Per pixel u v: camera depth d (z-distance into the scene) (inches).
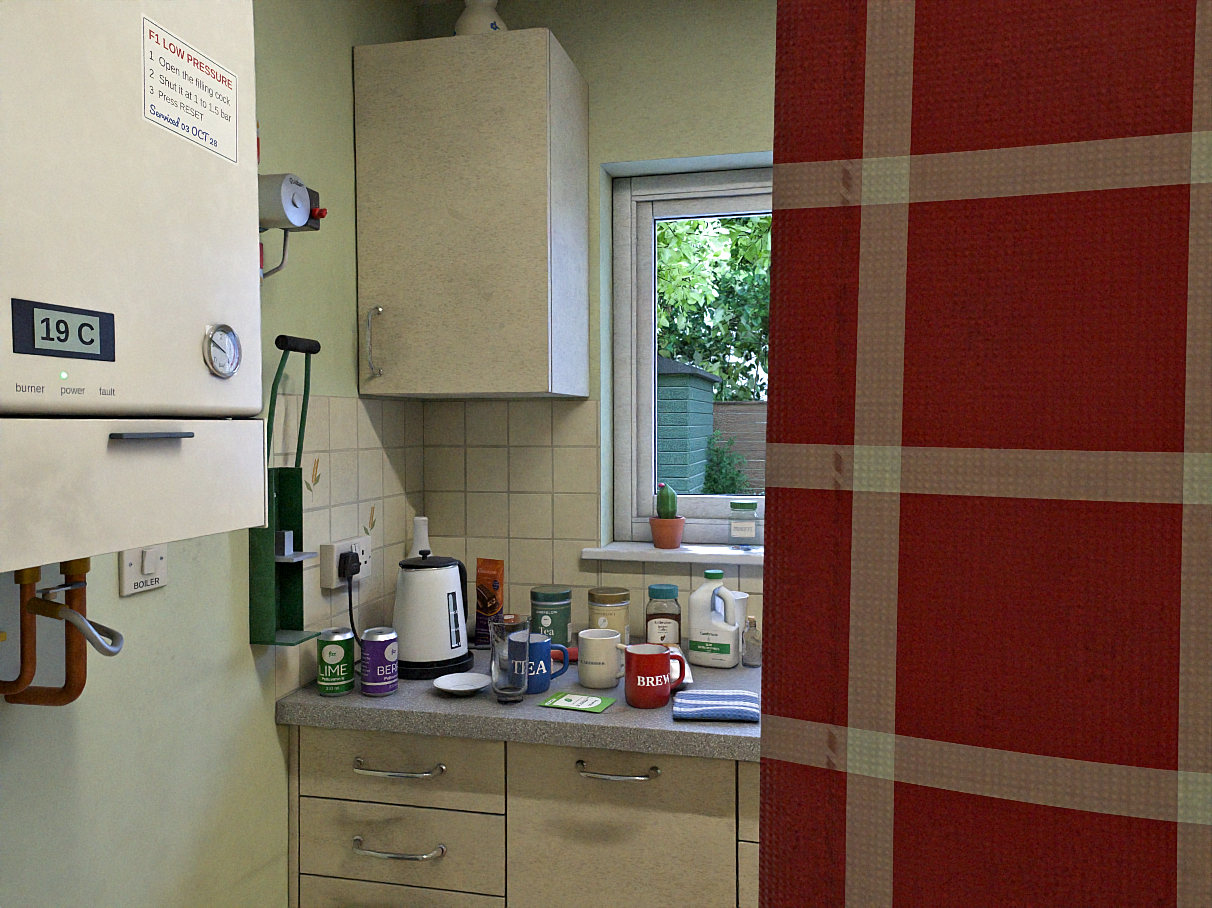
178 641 55.38
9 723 44.35
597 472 84.20
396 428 82.68
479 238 72.88
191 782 56.69
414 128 73.90
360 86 74.89
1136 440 4.85
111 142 34.73
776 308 5.45
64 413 32.95
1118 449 4.87
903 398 5.23
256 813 63.07
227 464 41.18
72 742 47.93
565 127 76.06
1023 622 5.02
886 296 5.26
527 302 72.09
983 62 5.10
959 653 5.13
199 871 57.56
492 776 62.88
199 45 39.52
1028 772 5.02
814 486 5.41
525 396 82.25
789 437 5.45
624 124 82.75
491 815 62.99
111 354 34.59
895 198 5.24
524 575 86.12
